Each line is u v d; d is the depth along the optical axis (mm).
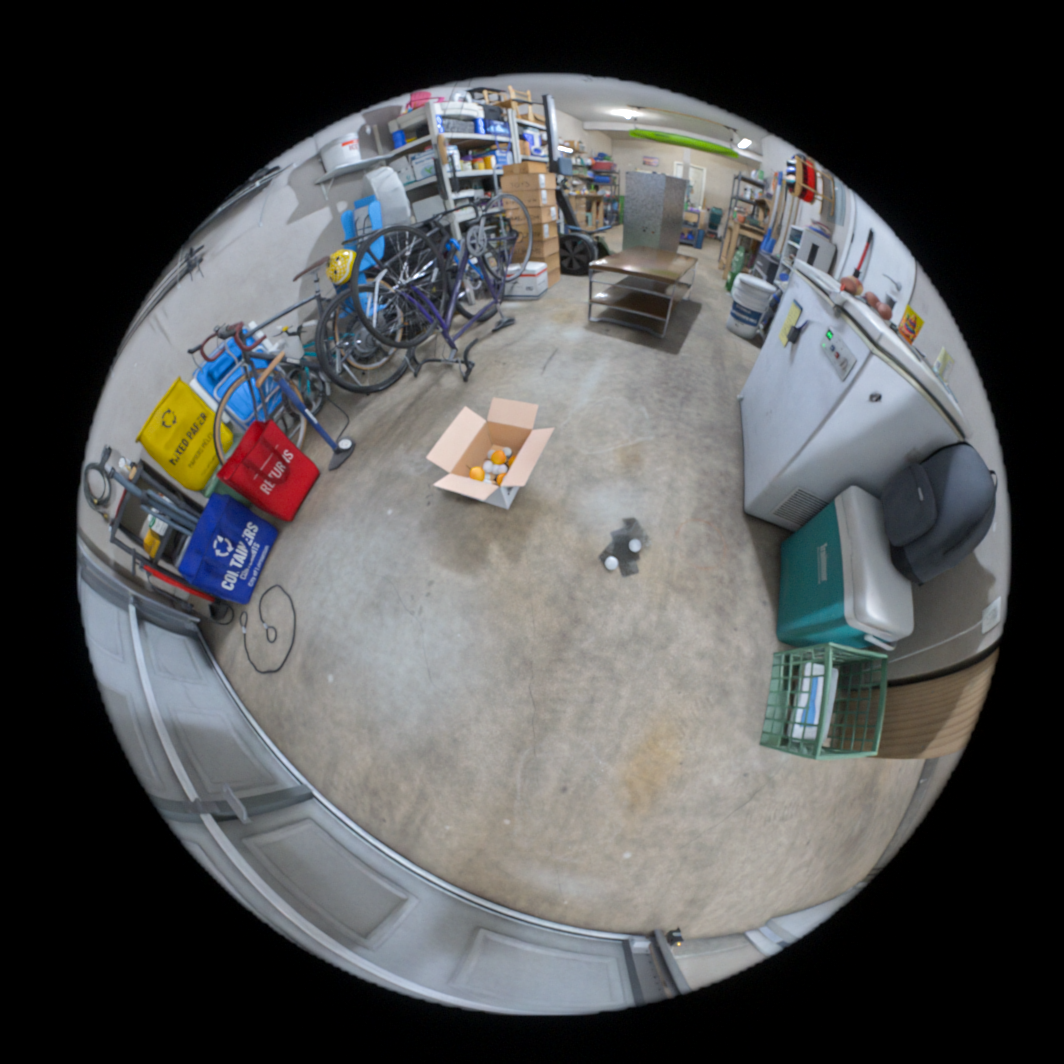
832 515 666
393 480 1244
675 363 1511
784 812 540
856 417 469
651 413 1310
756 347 1645
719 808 605
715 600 905
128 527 548
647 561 988
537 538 1058
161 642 598
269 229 603
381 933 226
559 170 1366
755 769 642
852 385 416
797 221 987
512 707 816
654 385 1412
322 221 907
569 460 1206
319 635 945
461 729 792
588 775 710
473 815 666
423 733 788
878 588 453
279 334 1107
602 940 390
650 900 474
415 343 1257
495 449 1259
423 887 499
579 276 2381
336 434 1469
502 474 1114
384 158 710
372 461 1318
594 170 3168
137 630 429
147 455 610
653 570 972
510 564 1021
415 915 359
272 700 824
